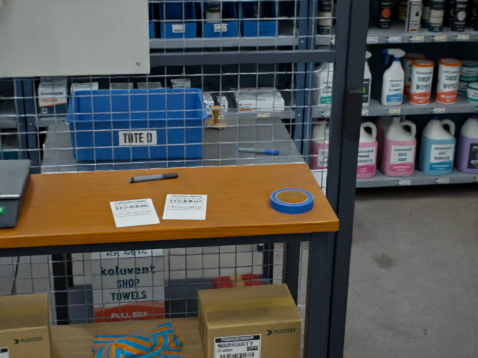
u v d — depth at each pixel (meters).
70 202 2.197
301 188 2.295
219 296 2.439
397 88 4.185
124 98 2.786
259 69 4.508
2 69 2.263
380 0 4.106
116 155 2.562
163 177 2.332
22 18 2.218
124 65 2.302
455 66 4.183
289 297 2.437
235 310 2.373
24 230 2.048
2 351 2.251
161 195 2.243
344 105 2.431
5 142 4.149
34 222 2.088
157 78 4.454
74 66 2.285
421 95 4.216
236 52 2.360
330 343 2.753
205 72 4.475
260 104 4.116
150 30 3.903
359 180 4.329
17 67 2.266
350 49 2.374
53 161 2.556
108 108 2.792
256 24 3.958
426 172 4.402
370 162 4.319
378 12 4.136
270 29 3.976
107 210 2.156
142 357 2.364
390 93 4.190
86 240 2.048
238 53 2.350
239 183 2.321
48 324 2.274
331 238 2.616
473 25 4.149
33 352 2.271
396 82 4.171
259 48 4.463
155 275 2.765
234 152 2.640
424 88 4.203
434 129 4.332
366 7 2.333
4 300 2.368
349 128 2.409
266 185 2.311
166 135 2.425
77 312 2.902
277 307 2.389
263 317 2.341
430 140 4.334
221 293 2.454
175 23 3.906
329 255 2.638
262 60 2.366
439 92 4.259
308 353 2.287
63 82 4.067
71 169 2.501
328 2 3.971
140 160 2.571
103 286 2.755
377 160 4.540
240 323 2.311
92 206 2.176
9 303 2.355
